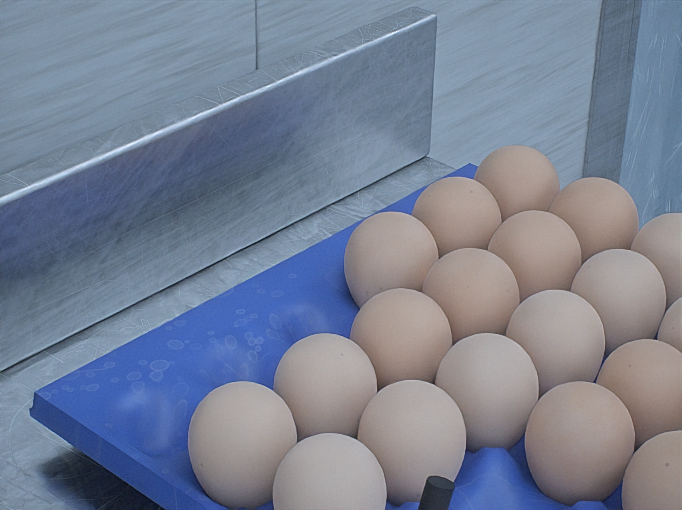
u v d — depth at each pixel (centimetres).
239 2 90.5
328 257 78.4
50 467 68.4
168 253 79.5
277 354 72.1
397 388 63.1
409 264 73.5
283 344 73.0
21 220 71.3
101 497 66.7
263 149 81.9
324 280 76.6
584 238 76.9
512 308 71.5
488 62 111.4
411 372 67.9
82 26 82.4
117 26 84.2
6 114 80.9
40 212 72.0
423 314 68.0
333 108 84.9
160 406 69.1
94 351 75.8
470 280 70.7
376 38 85.8
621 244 77.2
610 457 62.4
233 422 61.7
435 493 45.0
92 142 74.7
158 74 87.8
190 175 78.5
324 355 65.0
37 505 66.2
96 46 83.7
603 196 76.9
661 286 71.8
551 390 64.1
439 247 76.9
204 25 89.1
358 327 68.7
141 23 85.4
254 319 73.6
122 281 77.8
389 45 86.5
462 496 63.8
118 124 87.0
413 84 89.5
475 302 70.5
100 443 66.0
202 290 80.6
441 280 71.2
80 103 84.3
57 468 68.3
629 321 71.1
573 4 116.8
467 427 65.7
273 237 85.2
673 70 315.2
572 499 63.6
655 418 65.5
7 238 71.1
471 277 70.7
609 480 63.0
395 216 74.5
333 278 76.8
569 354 67.9
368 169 89.3
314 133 84.5
